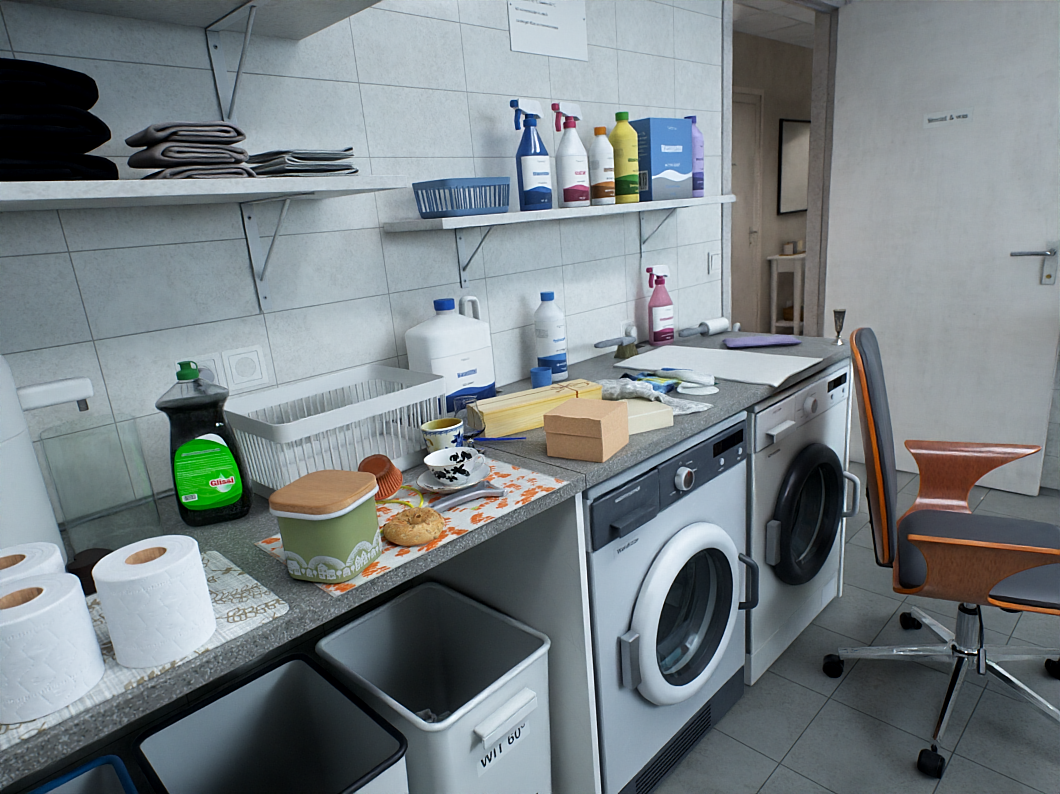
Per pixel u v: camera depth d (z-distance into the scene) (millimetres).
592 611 1347
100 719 705
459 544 1024
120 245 1192
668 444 1399
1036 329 2798
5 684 679
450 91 1630
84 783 1148
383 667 1557
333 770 1401
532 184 1677
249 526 1112
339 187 1144
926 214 2966
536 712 1371
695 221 2454
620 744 1474
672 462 1456
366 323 1556
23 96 897
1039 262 2736
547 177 1703
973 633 1774
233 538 1073
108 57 1143
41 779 1227
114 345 1207
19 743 669
